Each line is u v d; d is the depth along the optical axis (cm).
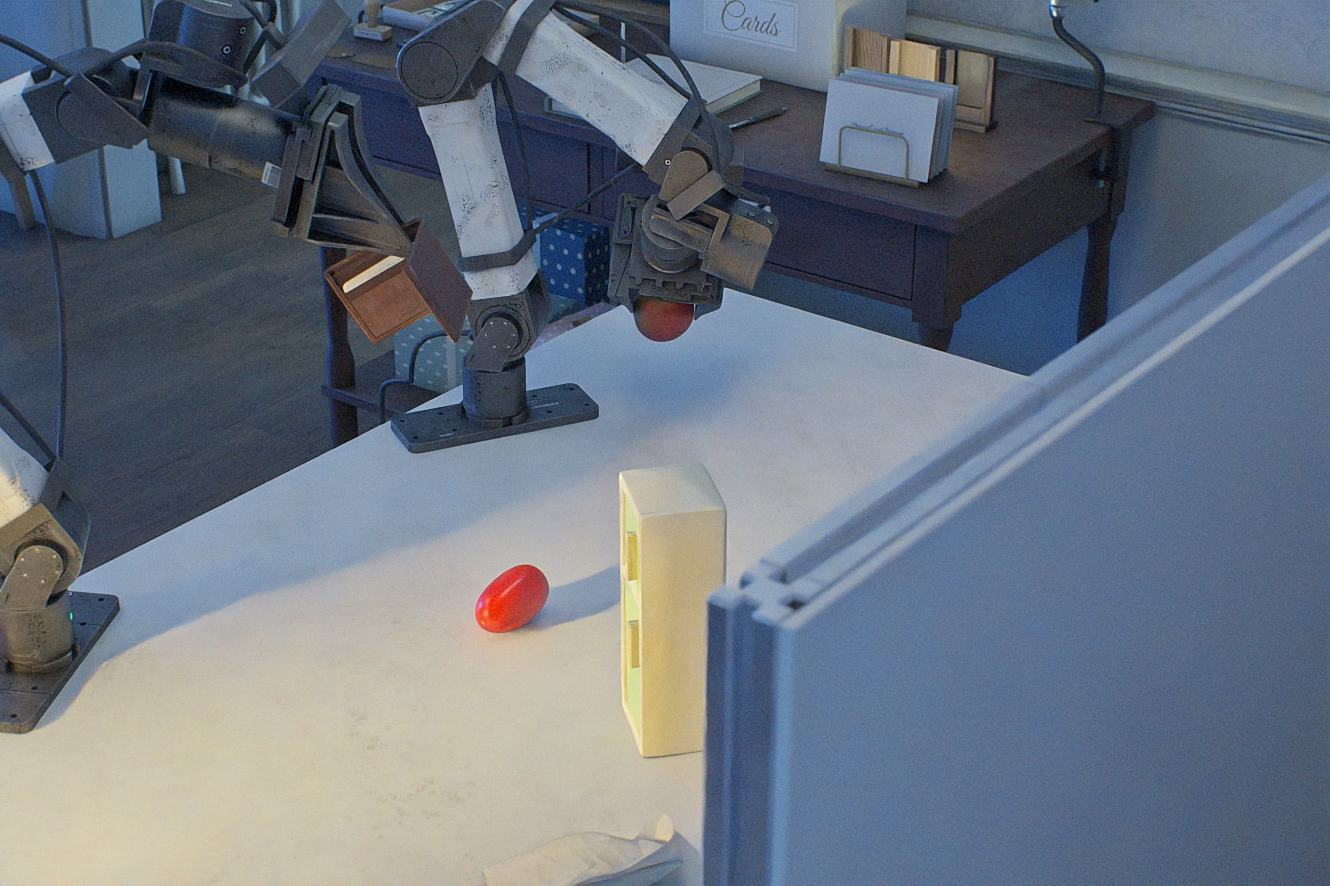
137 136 162.1
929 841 86.0
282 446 410.5
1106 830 101.5
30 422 418.6
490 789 170.0
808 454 219.9
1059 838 97.0
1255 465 104.1
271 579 197.7
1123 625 96.1
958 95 324.8
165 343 450.7
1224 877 118.1
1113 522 92.0
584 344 242.8
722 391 232.5
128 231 503.8
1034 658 89.3
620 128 206.4
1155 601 98.4
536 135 334.1
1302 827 127.6
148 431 415.6
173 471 401.4
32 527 175.8
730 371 236.9
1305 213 107.4
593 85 205.5
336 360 378.8
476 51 204.2
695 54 350.2
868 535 78.2
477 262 215.1
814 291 391.9
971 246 305.0
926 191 301.2
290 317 462.7
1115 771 100.3
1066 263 360.4
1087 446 87.7
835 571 76.0
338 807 167.8
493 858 162.4
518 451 220.1
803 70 339.5
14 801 168.1
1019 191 305.7
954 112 304.6
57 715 178.4
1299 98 325.5
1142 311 95.8
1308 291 103.4
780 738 74.8
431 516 208.2
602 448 220.8
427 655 186.8
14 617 179.6
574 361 238.9
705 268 211.3
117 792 169.2
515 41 204.1
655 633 168.9
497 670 184.8
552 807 168.0
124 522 384.5
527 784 170.6
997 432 86.6
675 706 172.1
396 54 354.7
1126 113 331.1
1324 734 125.9
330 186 166.2
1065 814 96.8
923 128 300.6
